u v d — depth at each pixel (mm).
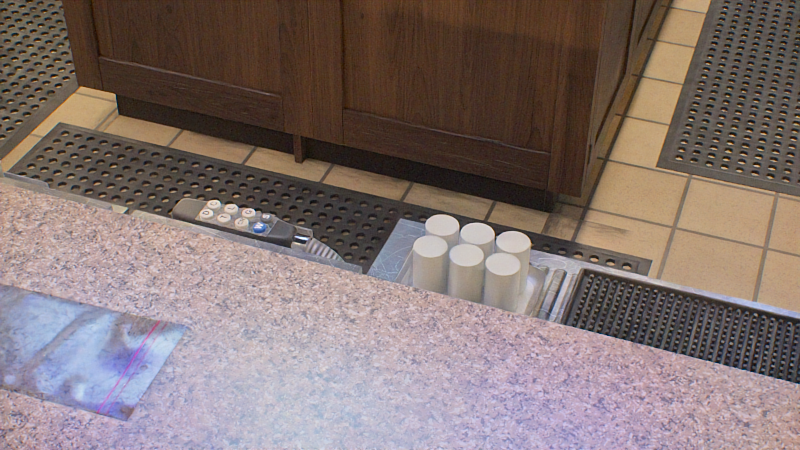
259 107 2817
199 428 846
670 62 3289
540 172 2647
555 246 2666
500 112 2601
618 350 910
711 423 854
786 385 884
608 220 2752
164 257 988
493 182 2772
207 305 944
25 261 982
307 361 897
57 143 2964
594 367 896
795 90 3172
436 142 2697
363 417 855
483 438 841
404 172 2847
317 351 906
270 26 2678
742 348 1345
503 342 915
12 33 3355
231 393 872
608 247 2677
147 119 3036
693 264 2635
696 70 3242
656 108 3113
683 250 2672
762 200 2816
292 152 2932
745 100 3130
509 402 868
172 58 2834
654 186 2853
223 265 981
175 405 862
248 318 933
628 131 3030
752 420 857
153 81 2885
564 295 1419
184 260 985
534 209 2777
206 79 2830
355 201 2783
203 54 2794
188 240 1005
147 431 843
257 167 2895
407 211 2755
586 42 2415
